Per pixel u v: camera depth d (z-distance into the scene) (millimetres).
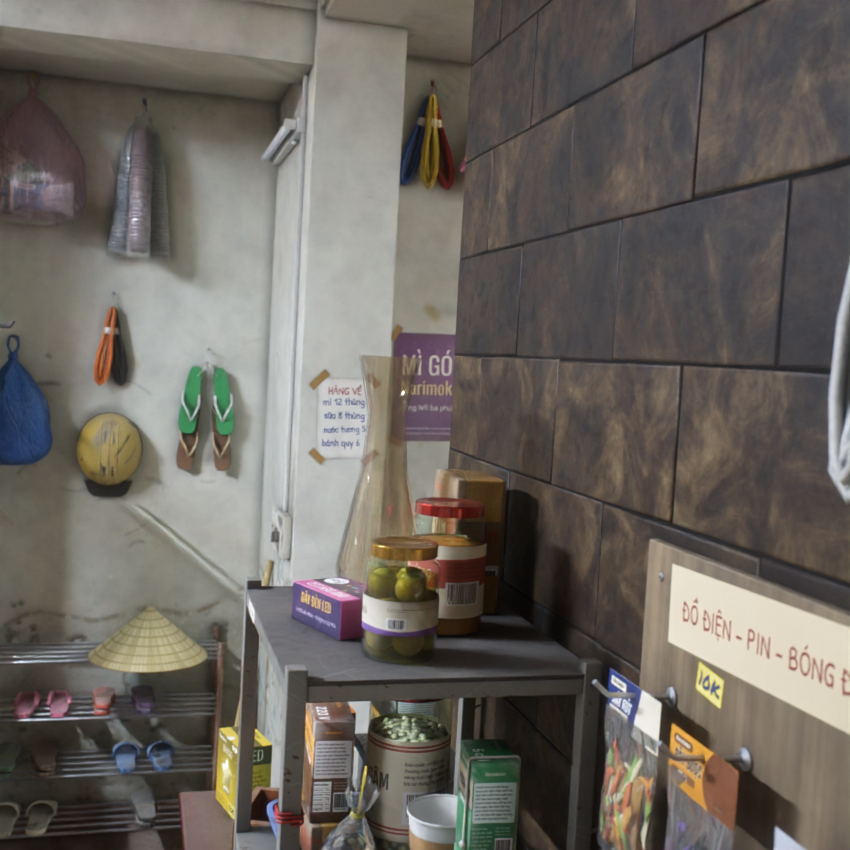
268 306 3961
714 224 949
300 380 3173
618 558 1108
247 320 3945
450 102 3522
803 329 817
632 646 1070
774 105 864
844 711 716
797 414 820
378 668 1082
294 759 1027
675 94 1026
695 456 966
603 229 1178
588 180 1219
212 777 4002
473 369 1616
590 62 1229
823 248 797
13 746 3763
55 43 3073
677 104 1022
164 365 3879
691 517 969
